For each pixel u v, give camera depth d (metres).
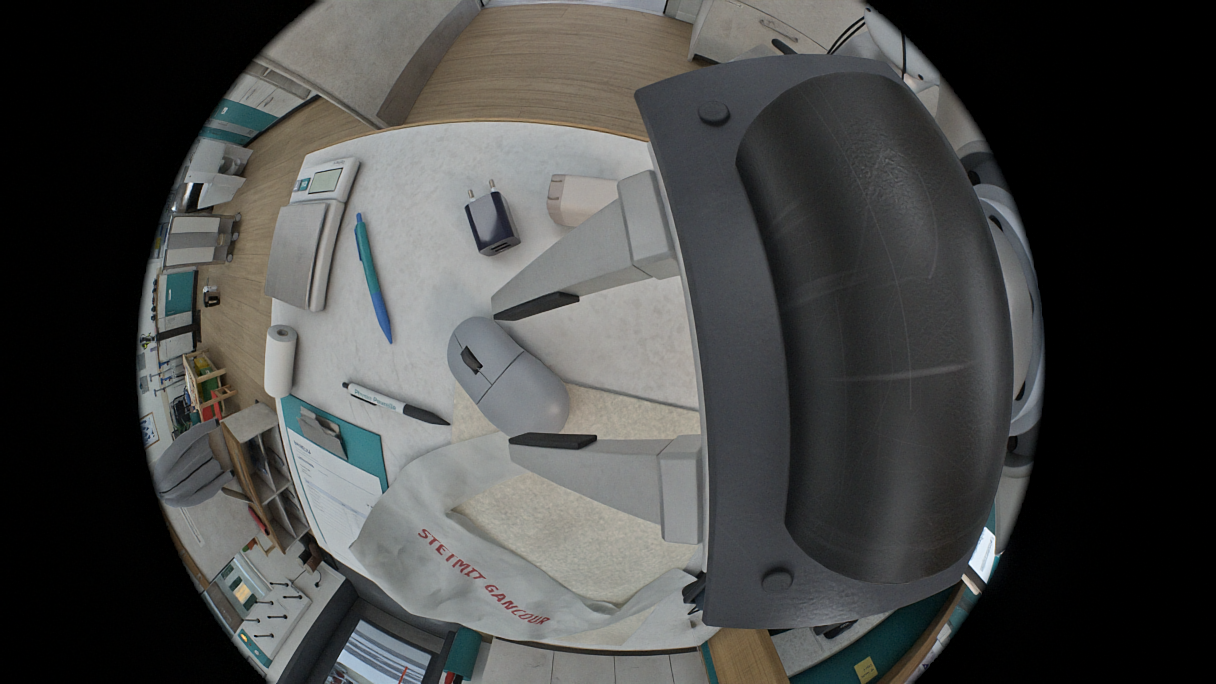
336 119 0.710
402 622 1.462
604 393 0.231
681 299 0.219
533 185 0.201
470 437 0.240
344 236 0.204
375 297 0.208
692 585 0.275
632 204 0.067
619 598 0.289
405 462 0.253
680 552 0.269
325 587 1.166
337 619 1.028
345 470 0.256
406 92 0.651
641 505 0.072
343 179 0.173
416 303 0.220
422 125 0.184
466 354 0.188
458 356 0.197
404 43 0.420
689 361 0.229
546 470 0.091
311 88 0.235
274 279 0.178
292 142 0.692
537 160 0.196
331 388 0.238
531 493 0.251
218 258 0.651
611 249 0.074
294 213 0.164
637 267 0.073
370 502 0.265
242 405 1.083
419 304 0.220
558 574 0.277
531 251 0.212
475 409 0.235
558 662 1.234
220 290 0.872
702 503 0.062
